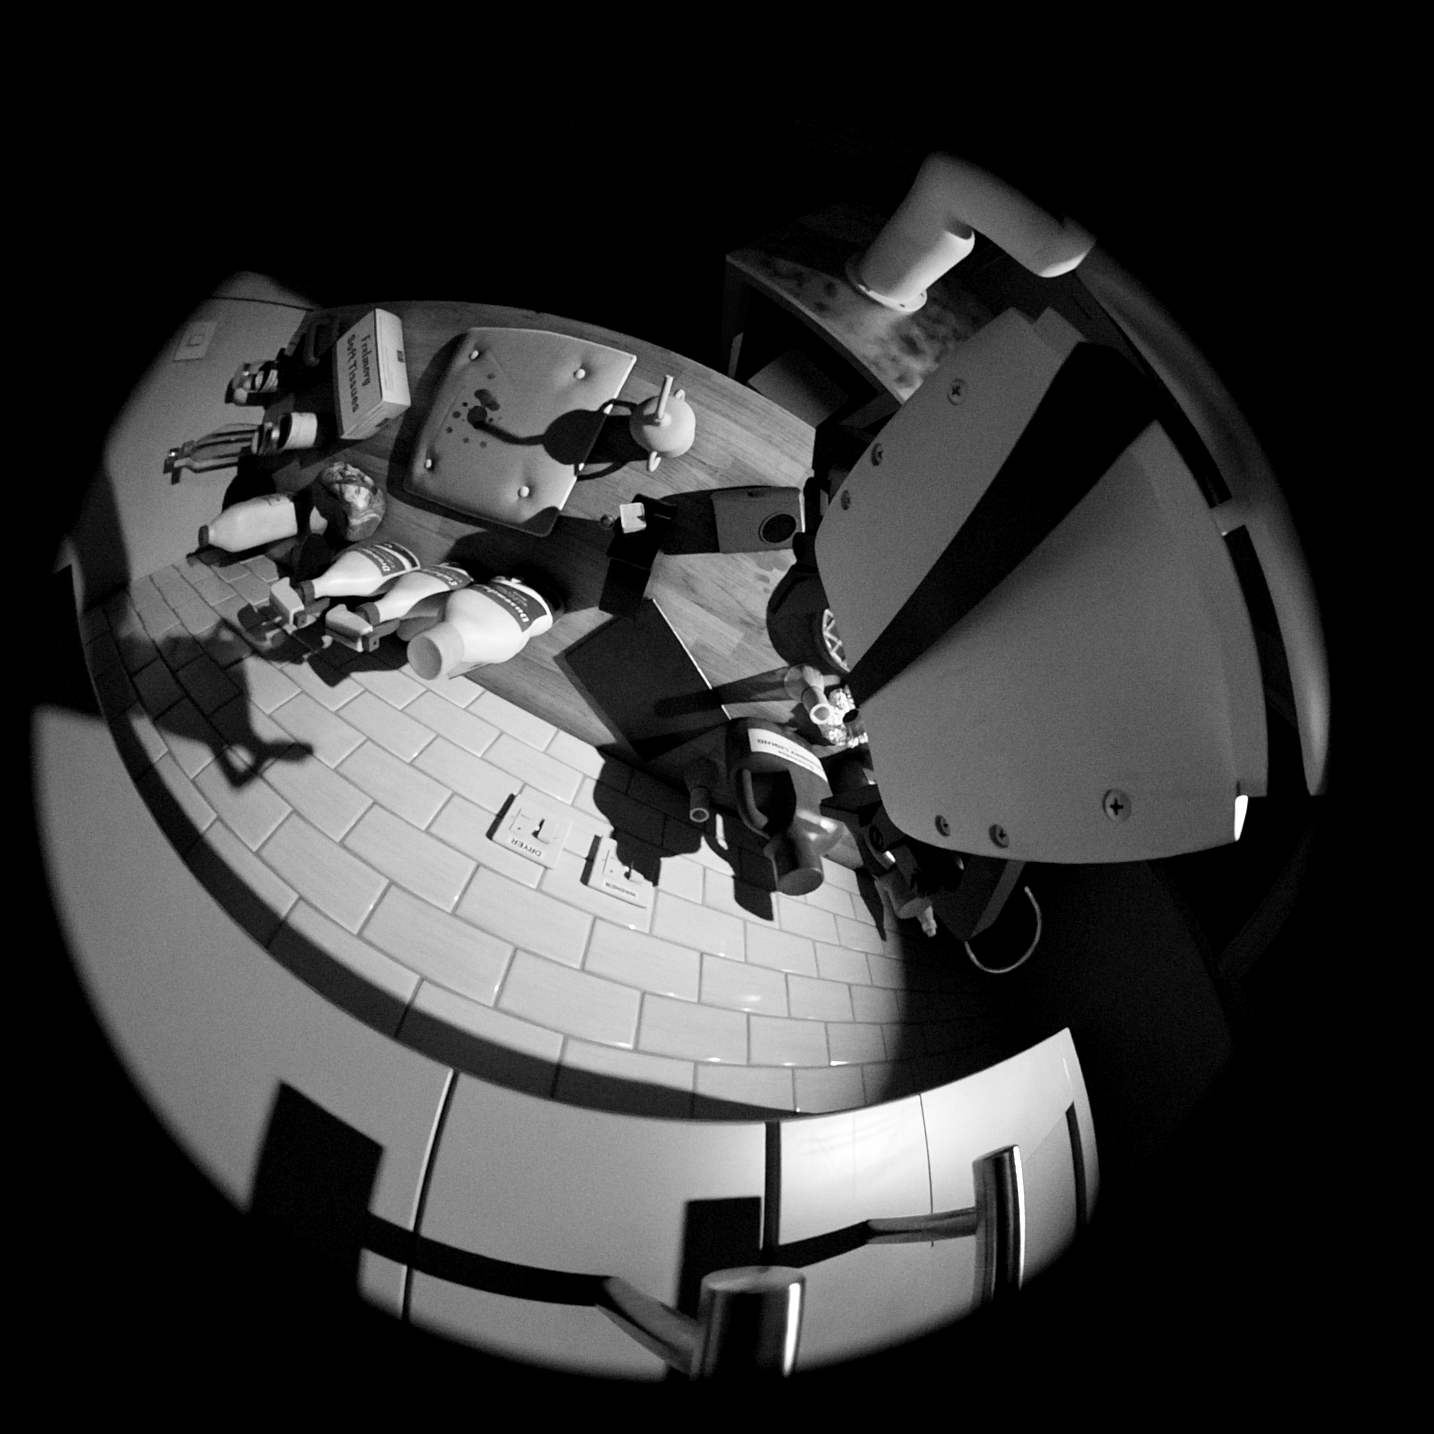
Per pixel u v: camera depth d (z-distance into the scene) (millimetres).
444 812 400
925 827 78
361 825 316
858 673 95
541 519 439
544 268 591
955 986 631
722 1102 283
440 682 554
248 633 331
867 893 760
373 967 225
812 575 132
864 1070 375
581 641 559
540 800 503
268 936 166
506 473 390
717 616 527
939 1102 69
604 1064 275
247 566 390
